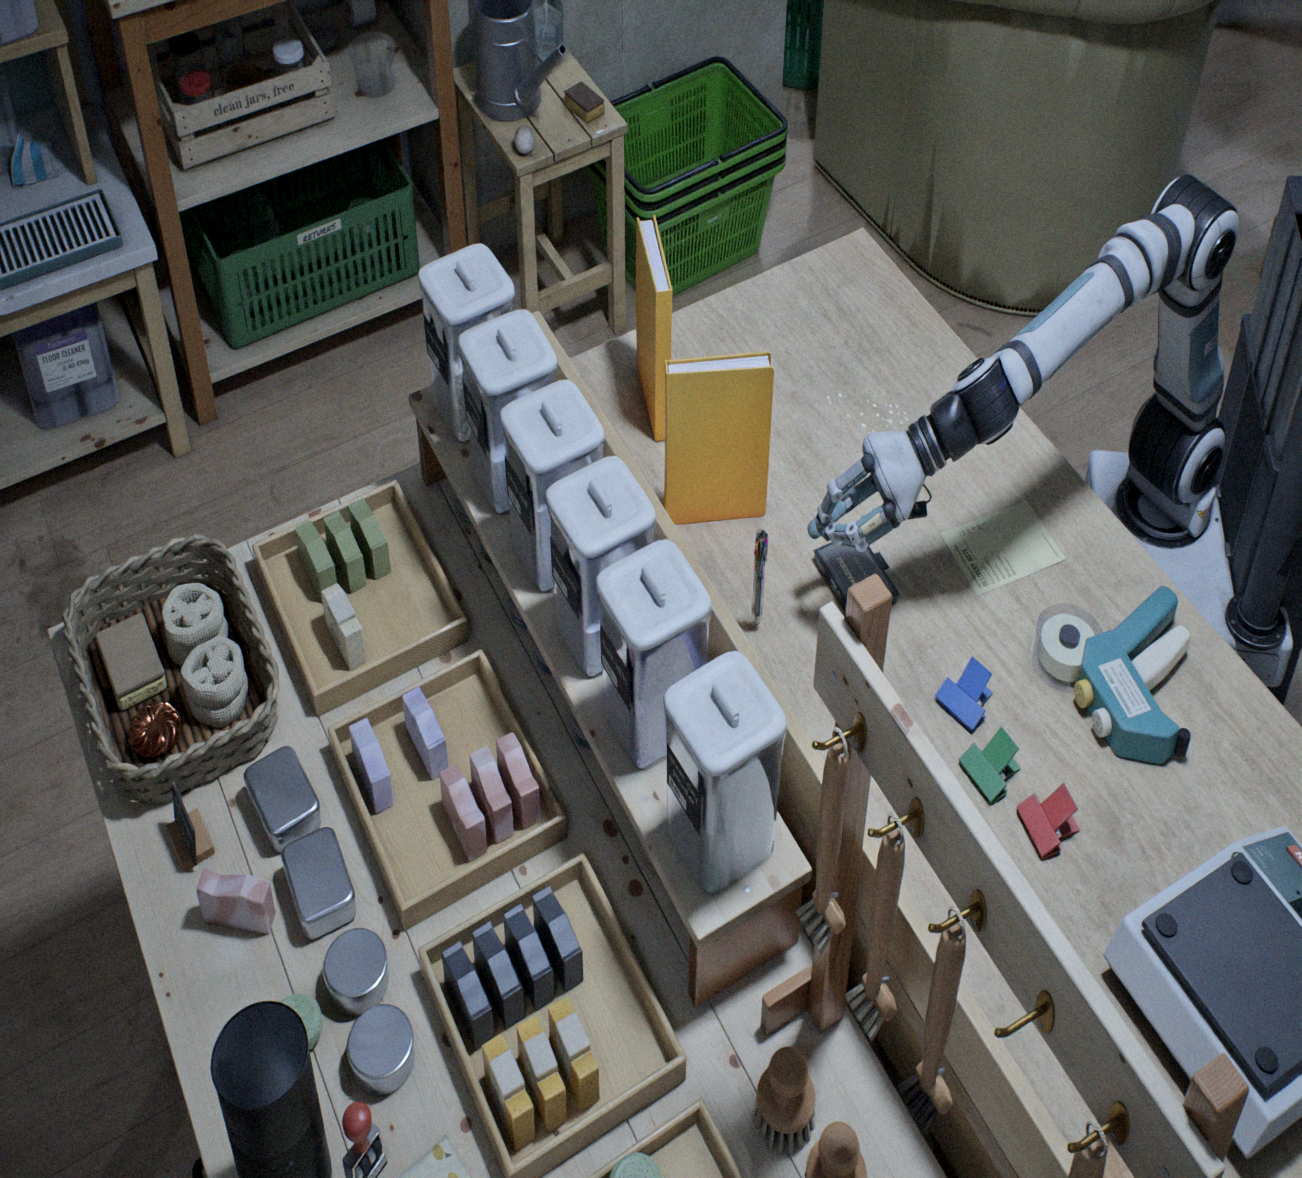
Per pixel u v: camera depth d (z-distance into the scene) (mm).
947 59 3759
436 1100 1842
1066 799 1929
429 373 3861
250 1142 1646
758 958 1936
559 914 1914
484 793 2031
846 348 2494
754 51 4286
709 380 2121
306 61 3684
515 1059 1864
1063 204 3816
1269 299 2373
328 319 3815
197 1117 1829
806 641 2128
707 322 2530
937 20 3745
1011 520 2267
